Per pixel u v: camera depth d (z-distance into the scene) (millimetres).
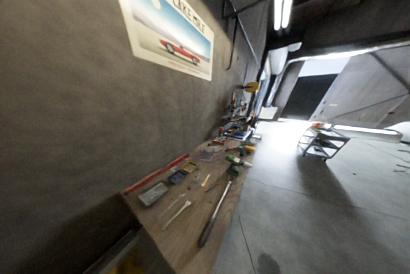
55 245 498
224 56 1186
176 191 672
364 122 4711
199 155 1112
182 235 455
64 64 357
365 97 4420
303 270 755
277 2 728
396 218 1111
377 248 878
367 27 3655
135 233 896
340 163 2101
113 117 520
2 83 287
